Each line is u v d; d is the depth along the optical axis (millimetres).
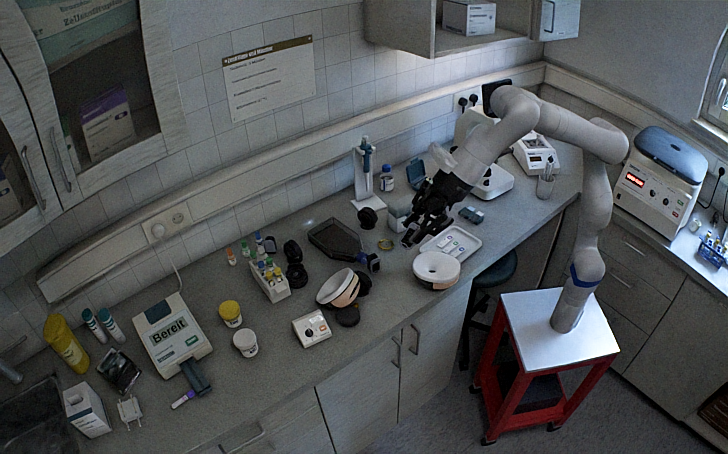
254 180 1270
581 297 1179
